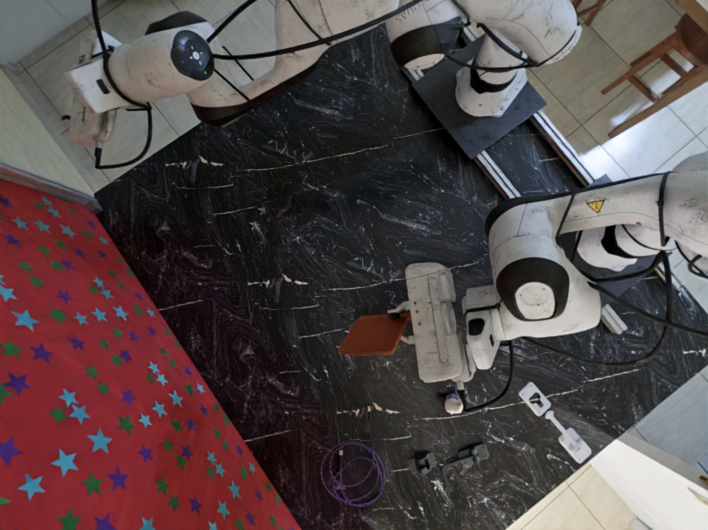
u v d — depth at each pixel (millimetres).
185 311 1055
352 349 629
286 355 1040
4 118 1651
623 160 2012
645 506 1514
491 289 564
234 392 1028
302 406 1023
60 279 784
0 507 444
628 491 1580
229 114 663
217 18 2116
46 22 1963
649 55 1938
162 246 1077
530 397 1025
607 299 1021
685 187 413
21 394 553
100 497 558
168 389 867
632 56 2084
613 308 1054
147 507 618
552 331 521
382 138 1116
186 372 980
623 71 2074
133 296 990
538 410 1009
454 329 614
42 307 693
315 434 1014
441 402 1024
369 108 1127
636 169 2005
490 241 546
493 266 509
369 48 1151
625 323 1049
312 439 1013
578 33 718
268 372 1034
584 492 1811
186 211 1090
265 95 640
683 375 1032
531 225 501
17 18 1868
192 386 963
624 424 1016
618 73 2072
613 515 1798
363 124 1121
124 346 827
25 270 715
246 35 2104
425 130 1119
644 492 1365
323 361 1037
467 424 1017
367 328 668
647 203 455
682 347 1041
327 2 514
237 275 1067
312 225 1084
